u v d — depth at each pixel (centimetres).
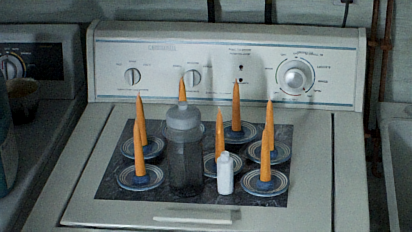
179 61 187.7
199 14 203.8
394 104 210.8
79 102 194.9
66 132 186.0
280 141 174.9
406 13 202.6
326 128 183.8
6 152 153.6
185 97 172.6
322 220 154.6
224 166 155.8
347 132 183.6
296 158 172.6
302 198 160.4
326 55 187.0
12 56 187.2
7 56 187.1
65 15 203.8
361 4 201.5
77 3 201.8
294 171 168.3
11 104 175.3
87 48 186.0
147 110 187.7
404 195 215.7
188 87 190.2
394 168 211.2
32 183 163.4
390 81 214.6
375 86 215.7
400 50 209.0
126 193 159.0
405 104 211.2
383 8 202.0
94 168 166.3
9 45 186.4
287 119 186.5
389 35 201.2
